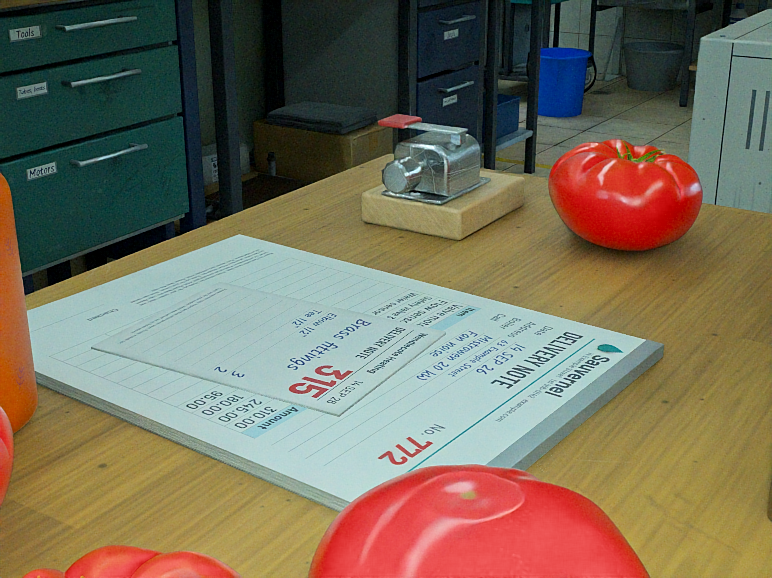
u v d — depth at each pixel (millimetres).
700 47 1648
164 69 2329
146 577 288
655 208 664
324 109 3167
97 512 427
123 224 2316
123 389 511
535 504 315
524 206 804
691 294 640
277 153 3173
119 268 683
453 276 669
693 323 600
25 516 425
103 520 422
